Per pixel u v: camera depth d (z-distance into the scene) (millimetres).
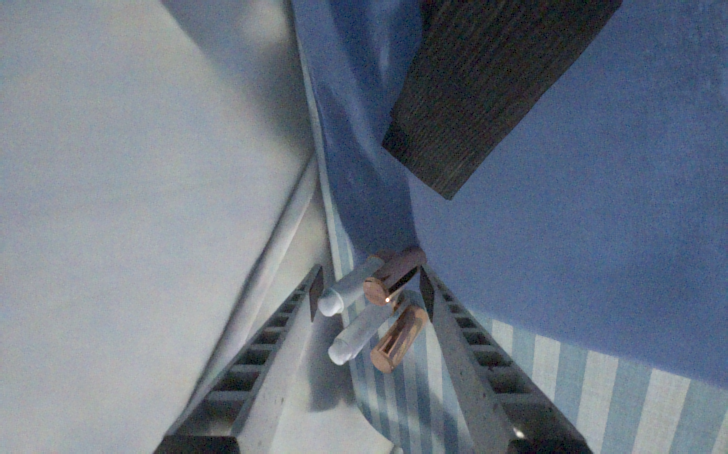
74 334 141
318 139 215
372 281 149
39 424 134
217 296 199
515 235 145
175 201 172
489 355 94
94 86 139
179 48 167
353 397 351
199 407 73
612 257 123
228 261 203
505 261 153
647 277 118
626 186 113
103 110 143
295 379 267
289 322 110
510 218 144
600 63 107
